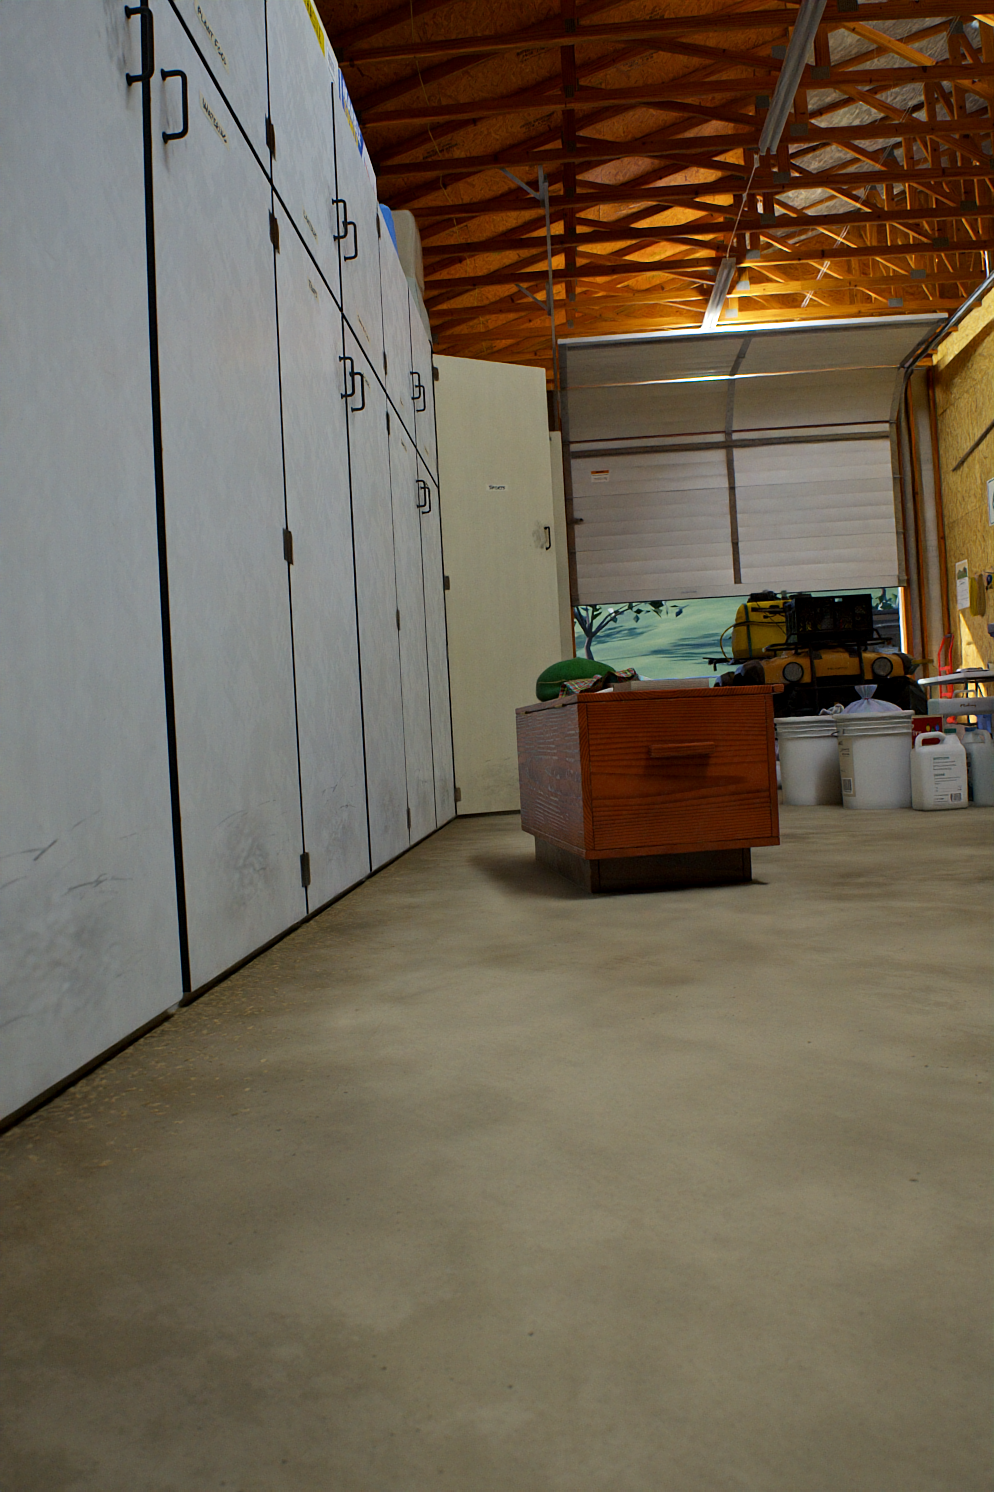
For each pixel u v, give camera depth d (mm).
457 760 4445
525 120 7141
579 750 2063
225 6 1671
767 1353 527
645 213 9132
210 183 1568
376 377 3034
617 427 11003
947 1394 481
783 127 6324
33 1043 942
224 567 1563
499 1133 859
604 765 2068
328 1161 817
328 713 2191
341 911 2096
